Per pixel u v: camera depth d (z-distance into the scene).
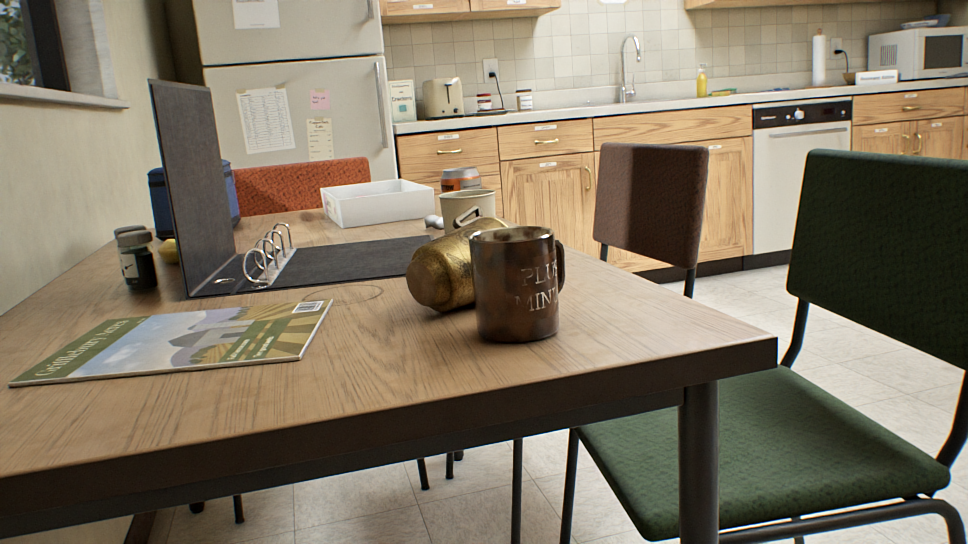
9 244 1.156
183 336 0.755
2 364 0.726
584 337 0.661
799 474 0.910
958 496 1.608
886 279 1.008
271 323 0.777
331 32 2.815
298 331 0.739
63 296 1.029
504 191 3.248
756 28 4.094
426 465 1.982
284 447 0.525
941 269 0.909
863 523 0.871
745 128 3.512
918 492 0.894
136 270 0.994
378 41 2.869
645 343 0.631
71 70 2.042
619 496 0.928
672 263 1.537
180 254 0.932
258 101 2.793
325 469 0.581
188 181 0.997
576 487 1.803
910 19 4.363
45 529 0.531
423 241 1.207
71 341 0.790
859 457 0.937
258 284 0.982
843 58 4.288
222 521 1.778
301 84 2.824
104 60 2.060
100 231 1.711
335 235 1.366
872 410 2.071
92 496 0.495
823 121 3.622
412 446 0.598
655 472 0.948
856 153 1.092
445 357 0.639
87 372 0.663
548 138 3.253
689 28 3.984
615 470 0.967
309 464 0.577
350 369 0.629
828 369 2.396
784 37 4.153
